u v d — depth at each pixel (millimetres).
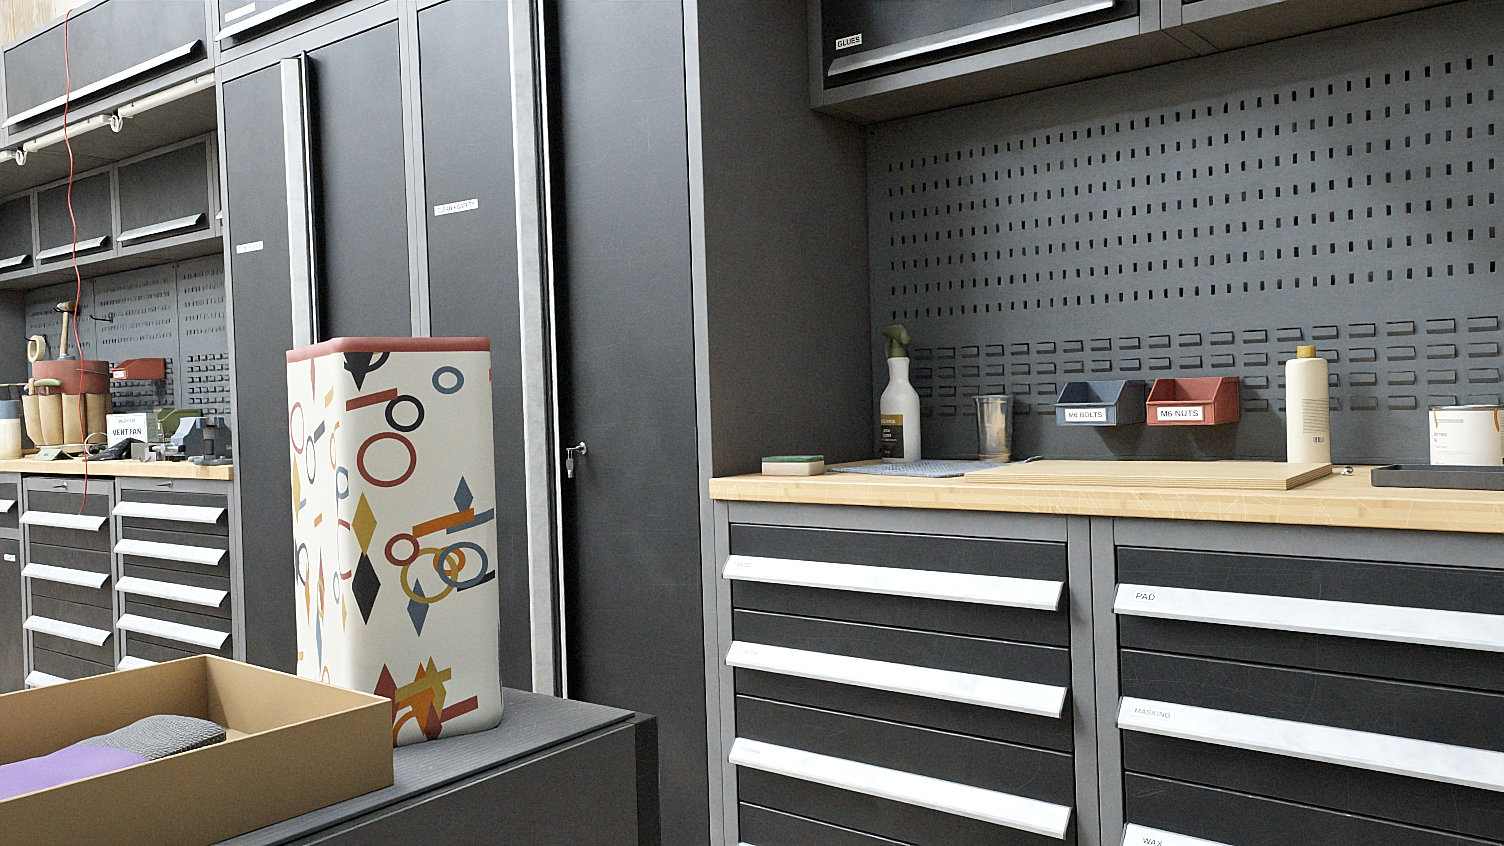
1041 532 1613
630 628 2121
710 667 2001
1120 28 1849
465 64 2359
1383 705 1360
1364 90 1814
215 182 3636
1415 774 1317
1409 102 1778
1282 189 1890
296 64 2727
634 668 2118
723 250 2016
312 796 698
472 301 2373
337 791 710
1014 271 2183
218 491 3040
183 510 3129
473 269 2367
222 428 3073
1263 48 1902
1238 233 1934
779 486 1880
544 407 2239
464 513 845
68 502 3611
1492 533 1288
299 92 2729
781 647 1902
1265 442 1918
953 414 2270
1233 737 1438
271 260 2843
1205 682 1483
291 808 688
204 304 4262
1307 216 1869
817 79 2213
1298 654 1414
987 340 2223
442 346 838
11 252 4628
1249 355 1924
